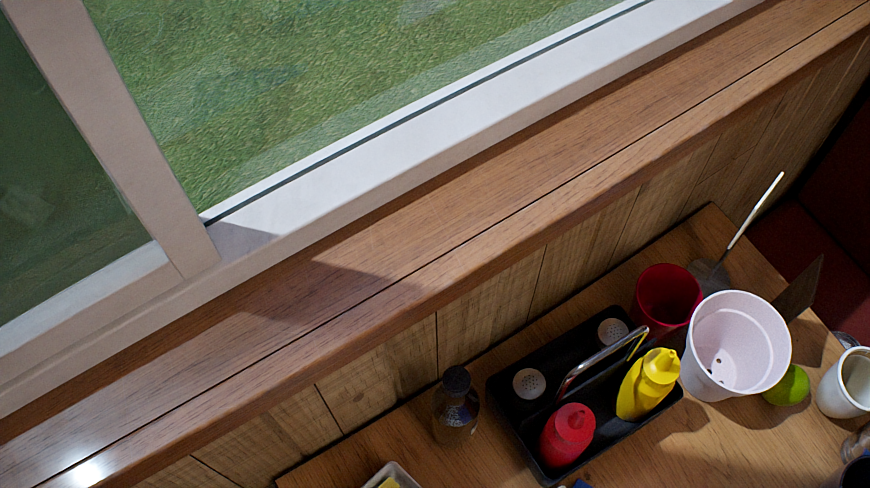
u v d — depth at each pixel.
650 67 0.686
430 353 0.770
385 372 0.735
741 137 0.840
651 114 0.654
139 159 0.417
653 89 0.670
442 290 0.571
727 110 0.653
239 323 0.561
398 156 0.599
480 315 0.766
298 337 0.553
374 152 0.603
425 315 0.637
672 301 0.853
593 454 0.778
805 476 0.748
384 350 0.682
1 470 0.498
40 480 0.494
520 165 0.629
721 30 0.714
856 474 0.702
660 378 0.685
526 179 0.620
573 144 0.638
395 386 0.808
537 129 0.649
